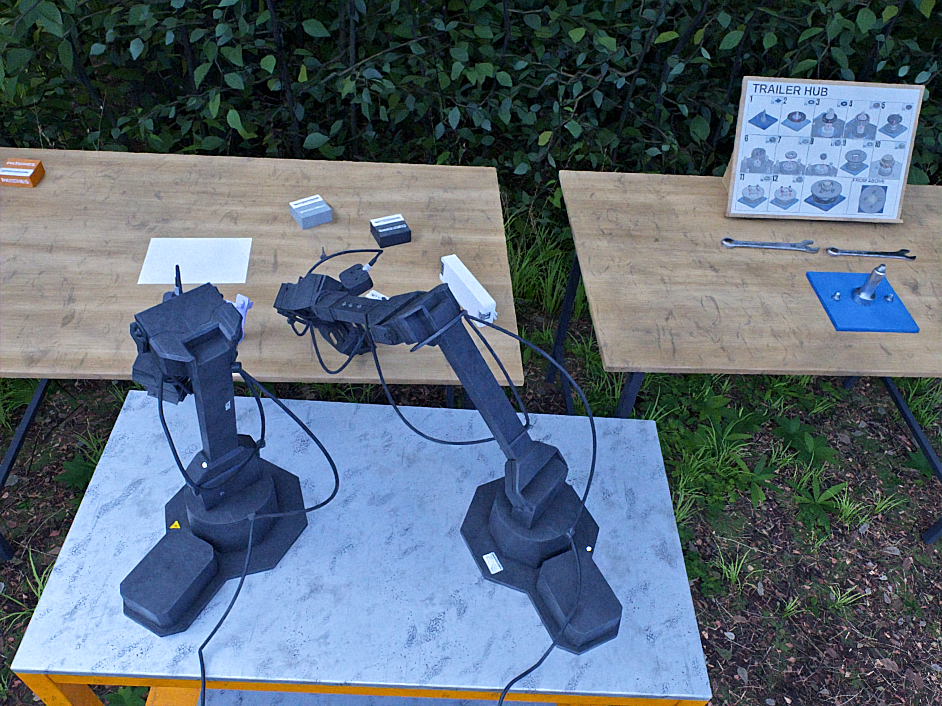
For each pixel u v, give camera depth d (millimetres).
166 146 2444
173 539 1040
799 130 1731
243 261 1544
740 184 1753
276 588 1058
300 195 1721
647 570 1122
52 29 1815
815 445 2286
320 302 1145
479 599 1070
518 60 2292
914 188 1948
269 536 1104
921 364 1486
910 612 1936
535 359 2466
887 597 1962
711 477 2151
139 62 2956
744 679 1783
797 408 2370
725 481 2159
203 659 975
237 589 1009
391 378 1355
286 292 1209
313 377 1343
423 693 1009
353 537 1123
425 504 1172
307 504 1156
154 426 1236
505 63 2383
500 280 1566
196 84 2076
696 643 1049
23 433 1900
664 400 2369
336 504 1160
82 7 2826
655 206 1800
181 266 1519
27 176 1641
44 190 1660
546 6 2123
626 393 1540
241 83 2064
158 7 2459
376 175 1801
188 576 1004
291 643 1006
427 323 974
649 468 1253
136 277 1487
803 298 1601
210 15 2737
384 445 1245
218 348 800
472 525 1142
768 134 1728
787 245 1717
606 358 1430
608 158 2651
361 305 1097
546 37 2311
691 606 1087
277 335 1406
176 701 1448
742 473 2179
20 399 2179
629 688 999
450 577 1090
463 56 2172
